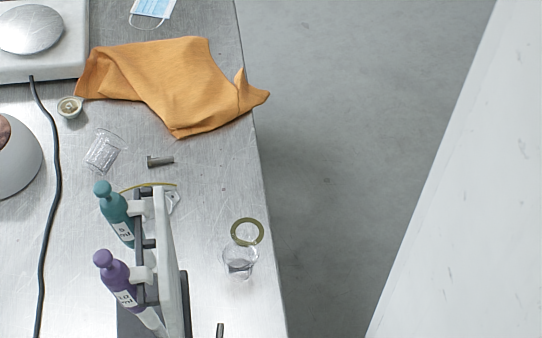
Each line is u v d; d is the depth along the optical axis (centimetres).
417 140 222.0
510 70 34.0
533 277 33.8
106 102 114.2
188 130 110.0
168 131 111.2
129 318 91.9
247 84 117.0
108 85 113.5
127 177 106.0
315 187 210.8
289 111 227.5
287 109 227.9
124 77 116.3
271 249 99.6
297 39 246.2
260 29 248.6
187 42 119.3
